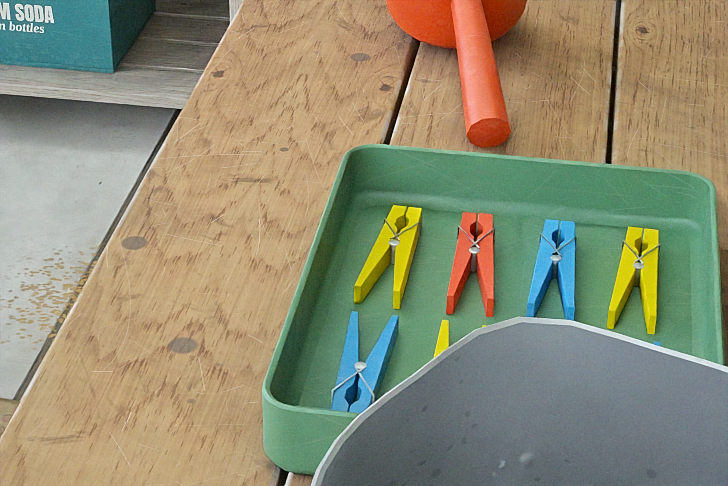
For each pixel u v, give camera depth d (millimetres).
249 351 725
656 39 1013
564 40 1010
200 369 713
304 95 940
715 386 380
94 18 2606
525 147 891
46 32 2632
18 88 2619
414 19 972
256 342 731
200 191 845
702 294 754
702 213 799
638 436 398
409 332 730
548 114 924
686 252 791
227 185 850
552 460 408
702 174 868
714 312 699
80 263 2390
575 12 1046
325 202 837
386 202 826
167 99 2587
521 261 782
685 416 389
